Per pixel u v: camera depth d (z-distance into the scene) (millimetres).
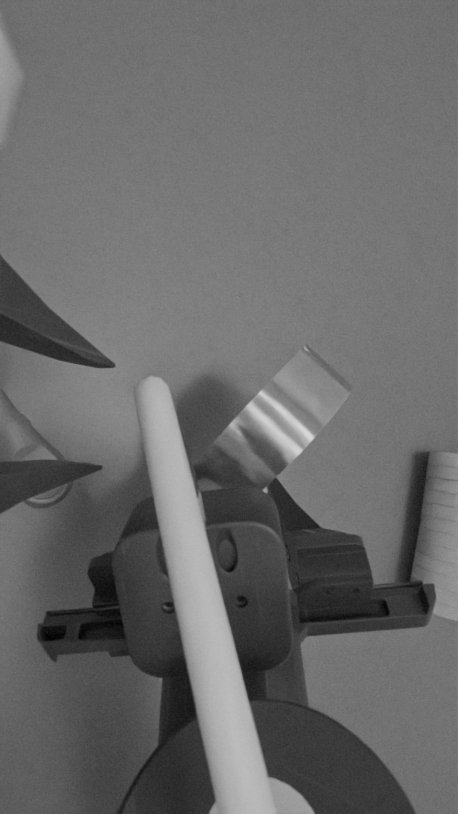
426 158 468
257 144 416
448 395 476
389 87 455
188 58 398
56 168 369
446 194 475
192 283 400
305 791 101
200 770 103
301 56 428
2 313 154
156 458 90
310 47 431
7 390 359
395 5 457
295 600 196
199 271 402
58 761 371
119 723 384
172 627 139
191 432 400
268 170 419
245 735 67
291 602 193
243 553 133
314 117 432
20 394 362
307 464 431
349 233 443
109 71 380
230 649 73
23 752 363
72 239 372
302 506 430
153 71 390
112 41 380
